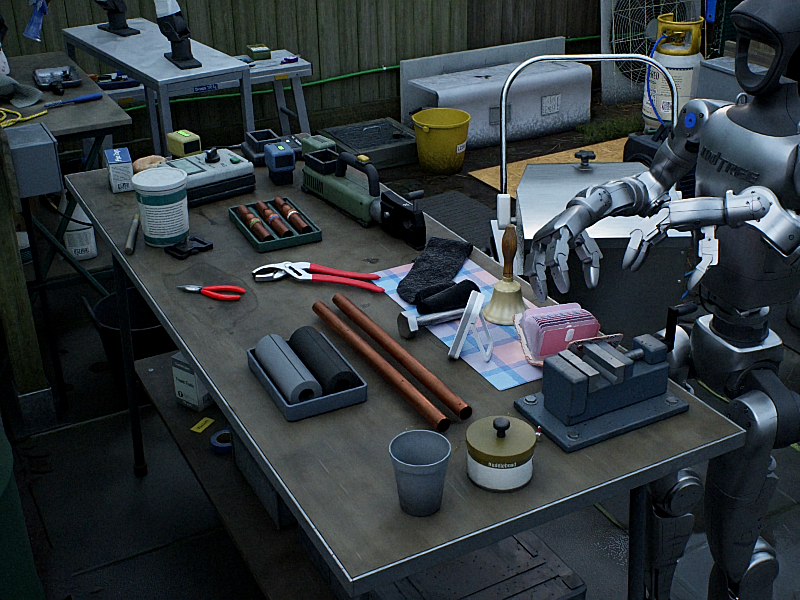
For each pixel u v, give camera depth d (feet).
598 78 18.636
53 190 8.459
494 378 5.022
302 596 6.020
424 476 3.988
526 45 17.177
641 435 4.583
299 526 6.314
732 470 5.423
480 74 16.207
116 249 6.475
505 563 5.526
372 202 6.629
